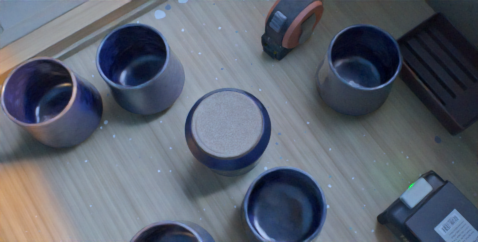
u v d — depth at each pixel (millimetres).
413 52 518
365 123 499
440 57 520
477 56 500
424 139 493
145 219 468
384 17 541
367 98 447
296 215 460
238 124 420
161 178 482
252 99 431
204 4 549
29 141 496
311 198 460
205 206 472
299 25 474
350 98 452
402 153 488
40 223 468
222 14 544
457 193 423
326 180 479
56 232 465
